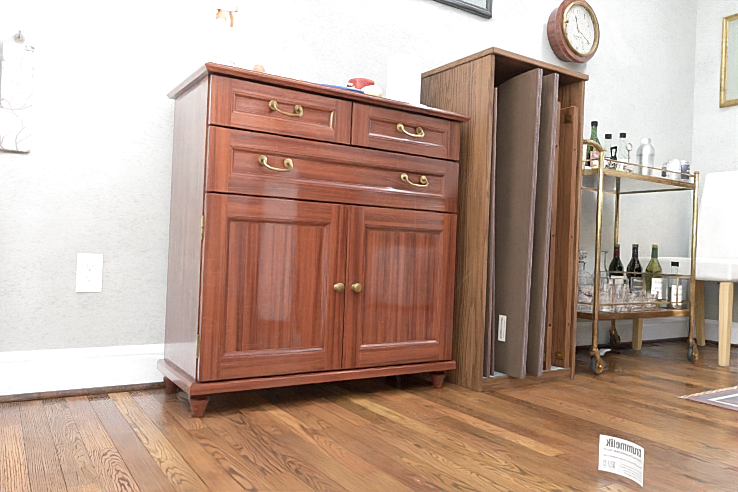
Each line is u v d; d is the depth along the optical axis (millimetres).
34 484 1099
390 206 1838
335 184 1735
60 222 1719
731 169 3338
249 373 1595
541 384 2127
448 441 1444
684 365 2633
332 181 1734
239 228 1582
